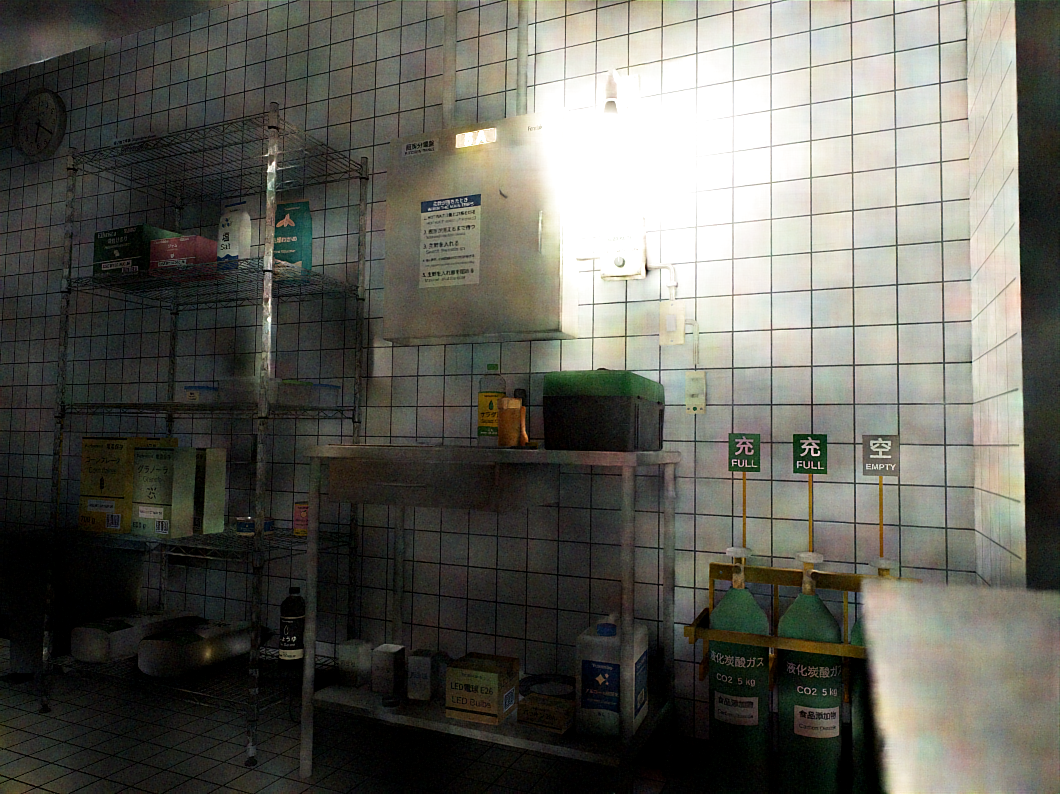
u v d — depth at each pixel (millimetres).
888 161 1794
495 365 2090
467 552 2203
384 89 2423
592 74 2124
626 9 2093
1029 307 1204
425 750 2028
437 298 2125
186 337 2729
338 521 2401
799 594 1713
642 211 2040
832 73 1858
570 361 2103
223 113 2716
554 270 1980
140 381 2815
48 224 3094
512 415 1847
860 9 1839
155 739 2072
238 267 2120
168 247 2225
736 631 1707
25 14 2822
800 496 1833
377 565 2330
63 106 3077
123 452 2264
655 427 1826
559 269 1974
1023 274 1210
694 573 1928
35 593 2443
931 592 351
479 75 2278
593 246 2094
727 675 1711
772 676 1677
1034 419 1192
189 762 1929
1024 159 1218
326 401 2449
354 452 1832
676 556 1949
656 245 2019
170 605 2686
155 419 2771
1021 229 1214
